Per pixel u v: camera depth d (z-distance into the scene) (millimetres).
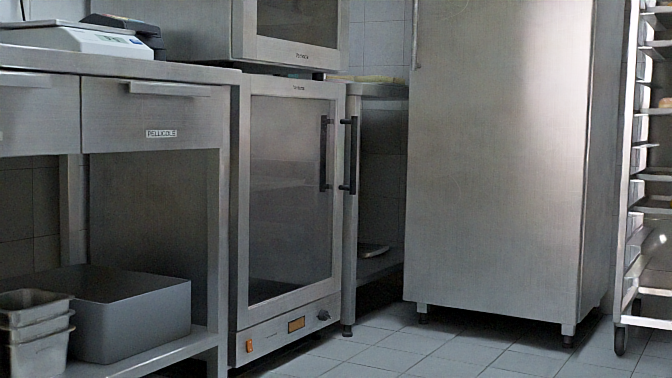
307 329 2400
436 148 2638
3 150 1331
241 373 2238
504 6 2486
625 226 2406
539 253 2489
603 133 2660
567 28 2394
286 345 2520
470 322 2856
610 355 2489
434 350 2504
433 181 2652
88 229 2349
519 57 2474
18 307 1668
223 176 1922
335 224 2519
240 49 1991
